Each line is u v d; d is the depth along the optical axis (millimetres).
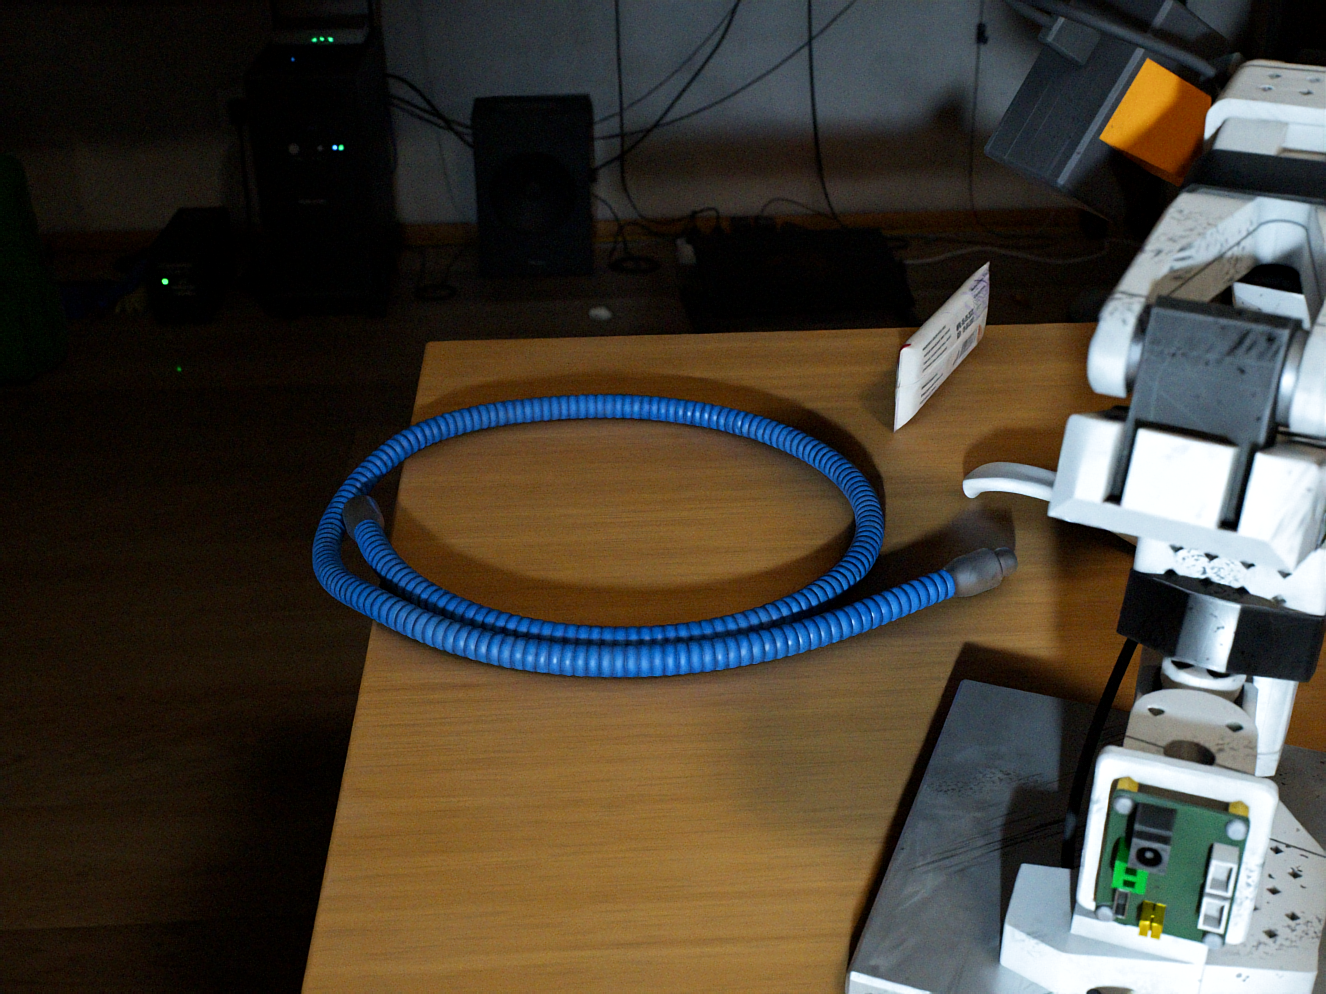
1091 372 343
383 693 580
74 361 2797
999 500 713
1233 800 389
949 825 495
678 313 2989
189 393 2668
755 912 476
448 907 478
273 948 1494
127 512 2284
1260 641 433
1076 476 335
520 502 715
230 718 1827
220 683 1891
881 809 519
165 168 3279
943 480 732
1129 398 814
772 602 613
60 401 2641
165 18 3137
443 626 598
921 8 3220
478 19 3176
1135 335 337
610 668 581
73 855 1614
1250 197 376
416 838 507
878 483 729
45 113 3210
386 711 570
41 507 2299
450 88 3237
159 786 1715
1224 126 398
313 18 2976
